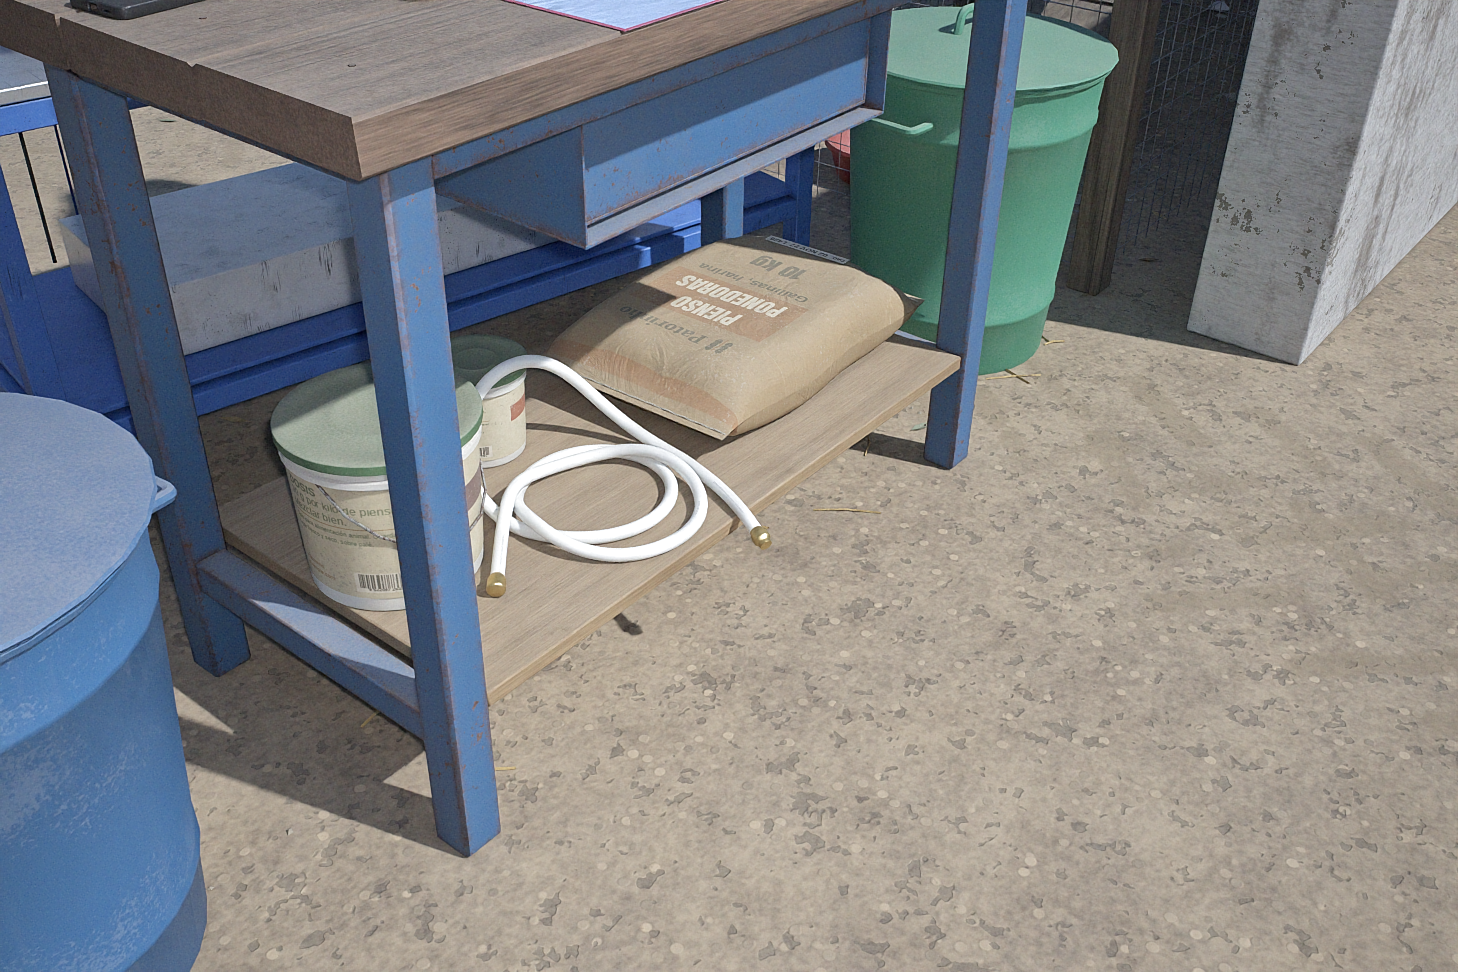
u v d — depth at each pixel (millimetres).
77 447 1150
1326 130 2152
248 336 1912
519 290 2075
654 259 2223
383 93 989
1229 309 2376
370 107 964
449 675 1305
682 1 1194
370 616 1466
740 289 1888
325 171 1084
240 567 1565
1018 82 1997
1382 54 2056
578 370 1815
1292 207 2235
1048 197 2137
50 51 1165
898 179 2134
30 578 1008
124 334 1419
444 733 1351
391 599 1463
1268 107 2192
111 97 1299
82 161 1317
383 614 1469
